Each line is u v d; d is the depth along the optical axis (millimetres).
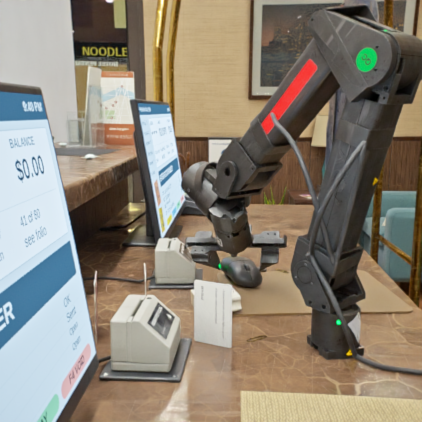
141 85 4217
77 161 1115
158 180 1119
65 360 484
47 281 467
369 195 650
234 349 697
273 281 960
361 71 580
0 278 386
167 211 1179
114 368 628
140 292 911
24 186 448
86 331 548
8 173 423
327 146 2361
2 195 407
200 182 809
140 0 4103
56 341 469
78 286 541
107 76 1605
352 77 589
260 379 623
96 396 588
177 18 2369
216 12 4045
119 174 1090
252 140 727
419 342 729
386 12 2353
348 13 659
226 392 594
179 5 2339
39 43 2324
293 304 848
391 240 3345
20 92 473
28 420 403
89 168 987
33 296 435
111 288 932
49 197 498
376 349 705
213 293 698
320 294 658
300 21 4019
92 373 552
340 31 593
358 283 702
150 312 654
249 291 906
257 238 882
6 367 379
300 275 676
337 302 636
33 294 436
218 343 707
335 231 647
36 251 453
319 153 4196
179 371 630
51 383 449
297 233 1352
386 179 4211
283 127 687
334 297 636
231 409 562
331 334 671
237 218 782
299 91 662
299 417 543
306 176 625
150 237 1264
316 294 662
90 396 588
